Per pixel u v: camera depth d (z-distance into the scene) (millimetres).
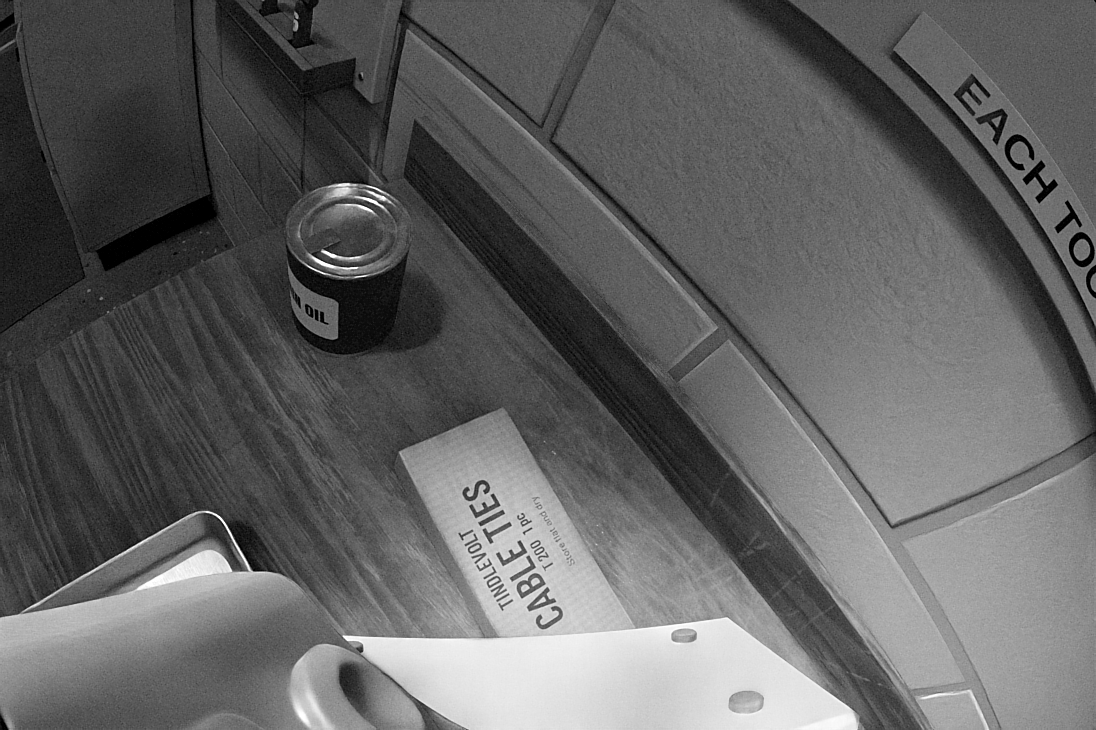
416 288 478
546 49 344
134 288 1272
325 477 379
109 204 1100
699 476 432
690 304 376
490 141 439
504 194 454
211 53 864
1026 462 218
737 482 401
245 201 1119
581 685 90
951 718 324
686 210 336
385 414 416
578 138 369
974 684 295
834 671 409
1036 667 232
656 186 344
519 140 414
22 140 1311
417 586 365
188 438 355
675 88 292
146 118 994
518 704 83
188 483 342
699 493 442
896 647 360
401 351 445
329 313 369
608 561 417
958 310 226
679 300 381
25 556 265
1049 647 220
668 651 103
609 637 117
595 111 345
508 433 397
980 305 213
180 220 1359
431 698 86
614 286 424
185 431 357
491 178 464
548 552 365
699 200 325
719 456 403
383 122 546
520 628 335
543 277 454
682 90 289
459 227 507
